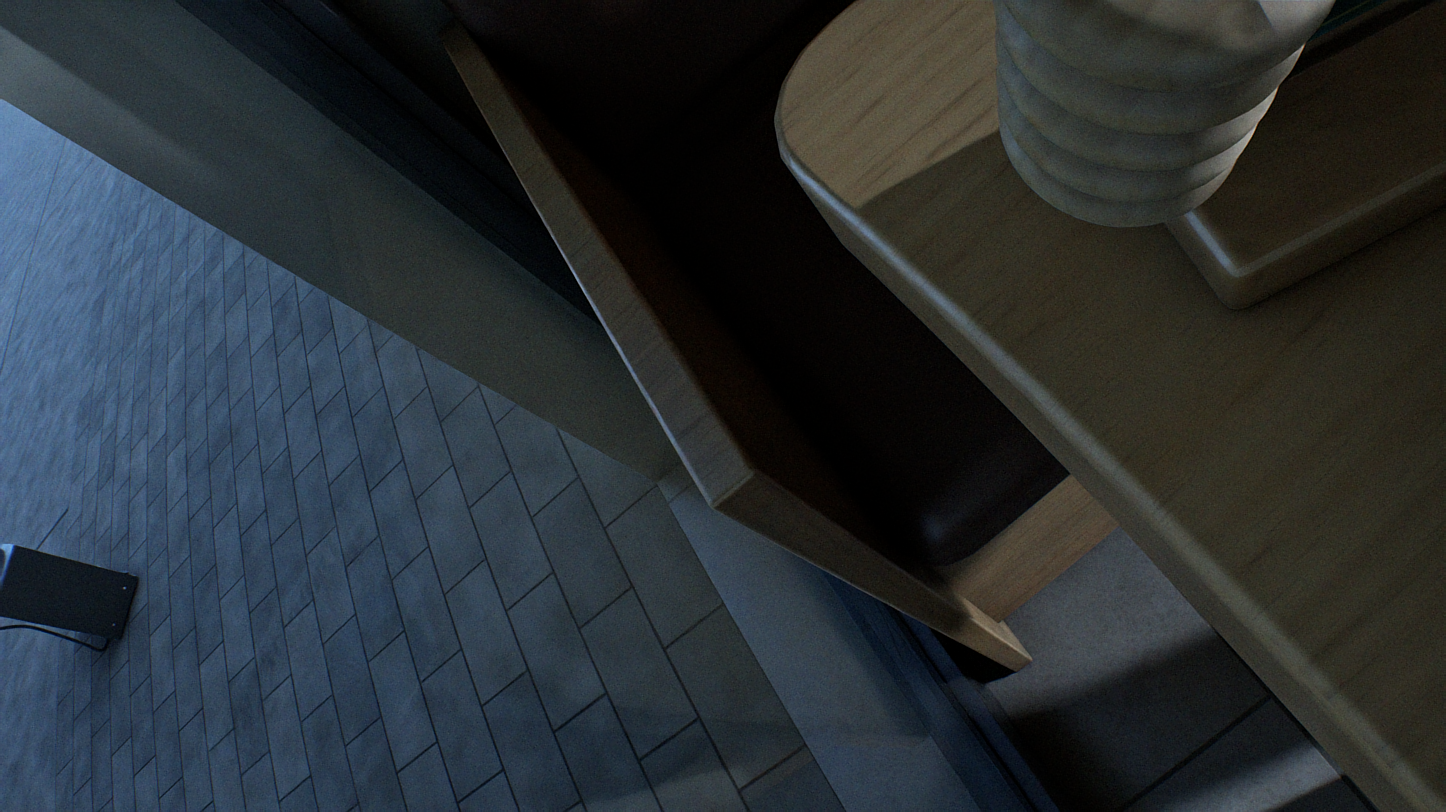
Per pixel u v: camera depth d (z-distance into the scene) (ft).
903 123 0.466
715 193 1.902
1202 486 0.312
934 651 2.369
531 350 2.675
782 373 1.640
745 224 1.814
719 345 1.404
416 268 2.243
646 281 1.213
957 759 2.207
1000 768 2.125
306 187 1.911
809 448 1.433
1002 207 0.411
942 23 0.483
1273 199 0.302
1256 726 2.112
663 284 1.359
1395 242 0.305
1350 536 0.276
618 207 1.652
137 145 1.625
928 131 0.454
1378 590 0.264
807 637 2.929
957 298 0.404
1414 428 0.277
